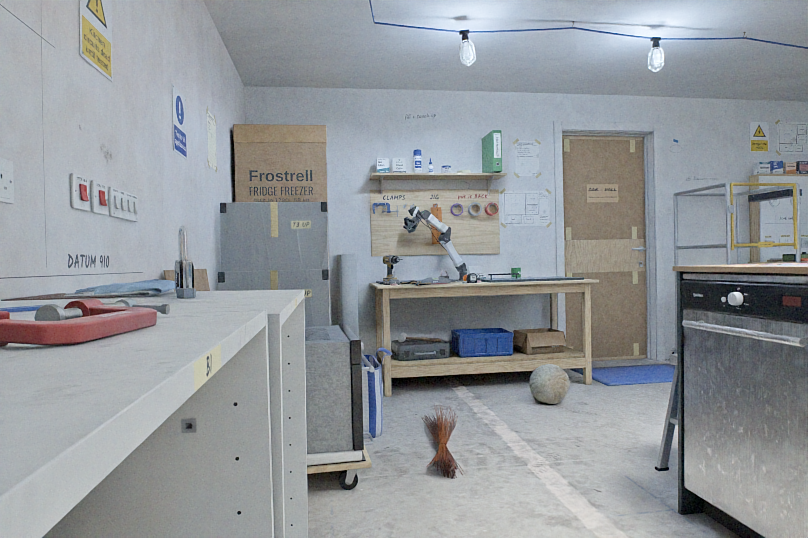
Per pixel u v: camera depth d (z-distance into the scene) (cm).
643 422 282.0
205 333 39.4
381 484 211.4
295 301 89.3
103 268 142.5
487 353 373.6
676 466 221.0
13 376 24.5
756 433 146.0
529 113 429.4
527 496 197.2
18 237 103.1
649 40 328.8
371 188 412.5
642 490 199.2
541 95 430.7
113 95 151.5
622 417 292.1
